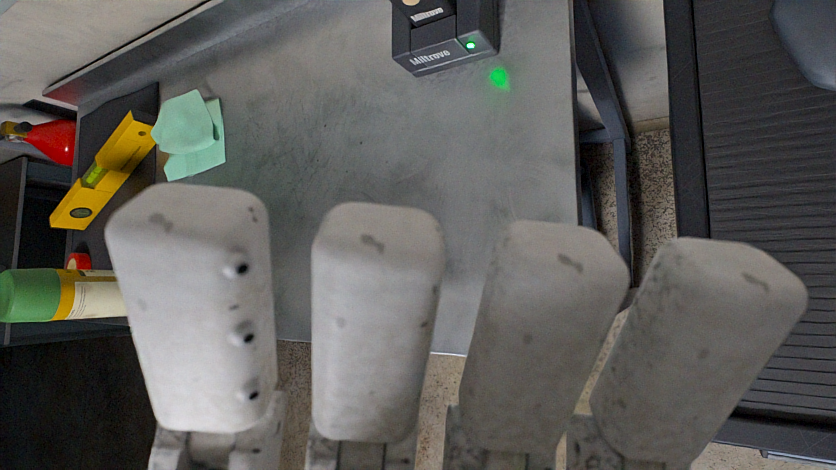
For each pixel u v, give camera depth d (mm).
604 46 732
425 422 1382
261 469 57
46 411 2737
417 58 429
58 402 2667
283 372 1720
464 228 427
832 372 282
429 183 452
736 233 314
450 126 446
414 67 444
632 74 832
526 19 414
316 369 50
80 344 2593
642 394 53
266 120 595
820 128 296
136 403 2230
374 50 508
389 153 482
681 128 331
